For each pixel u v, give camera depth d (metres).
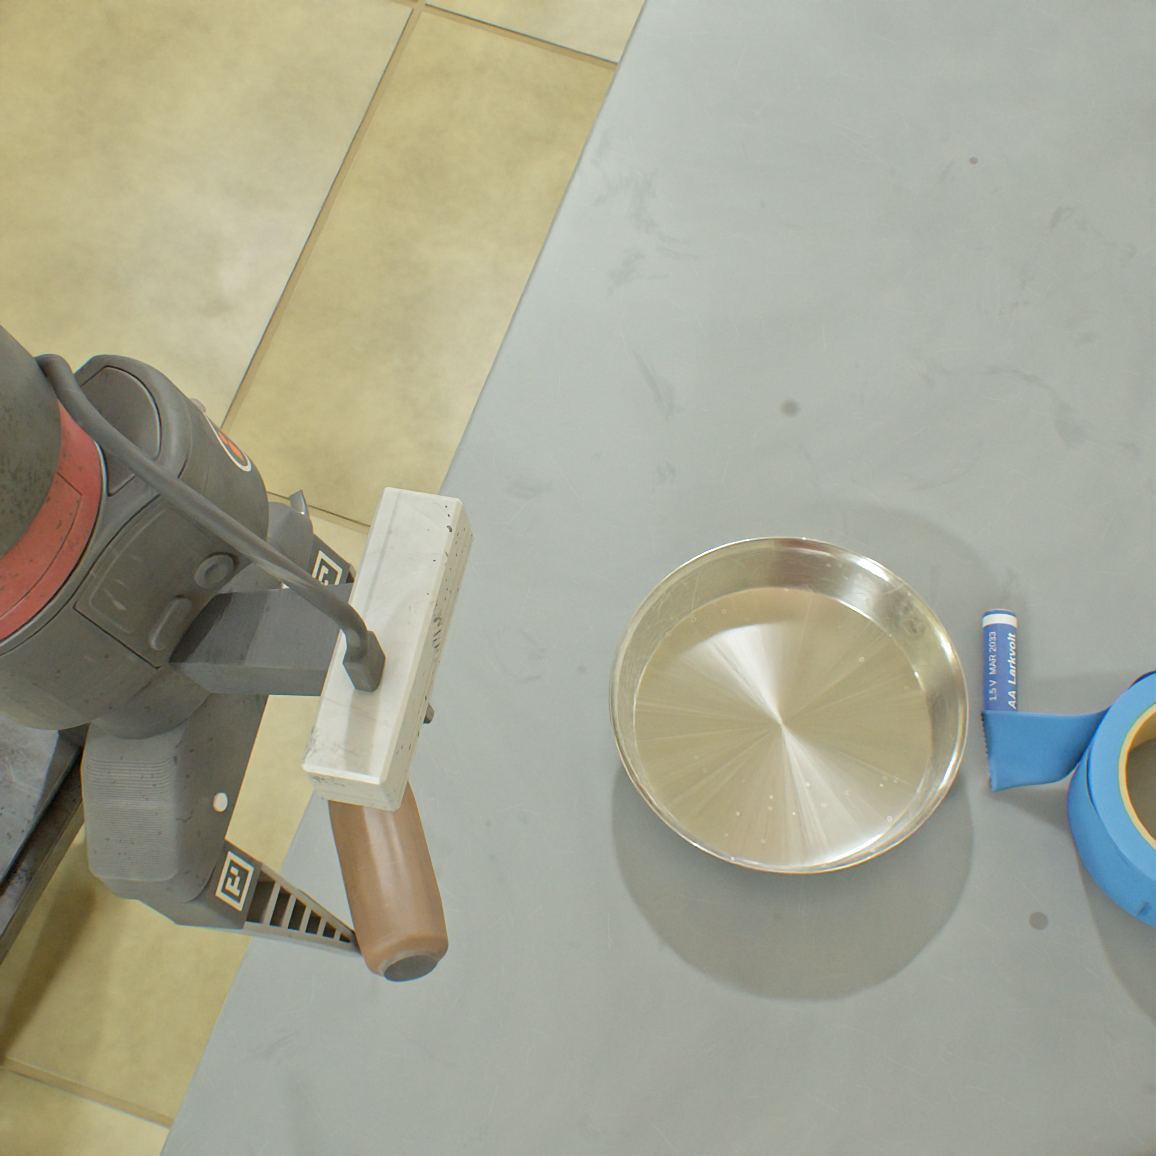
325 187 2.130
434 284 2.095
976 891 1.130
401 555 0.771
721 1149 1.084
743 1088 1.094
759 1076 1.096
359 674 0.741
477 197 2.128
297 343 2.072
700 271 1.253
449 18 2.201
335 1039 1.101
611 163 1.277
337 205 2.124
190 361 2.064
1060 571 1.191
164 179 2.132
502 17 2.199
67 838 1.778
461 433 2.041
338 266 2.101
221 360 2.065
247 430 2.040
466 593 1.183
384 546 0.773
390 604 0.764
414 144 2.148
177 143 2.146
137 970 1.866
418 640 0.758
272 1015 1.105
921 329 1.241
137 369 0.769
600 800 1.144
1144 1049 1.103
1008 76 1.299
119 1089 1.832
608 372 1.230
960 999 1.110
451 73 2.176
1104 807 1.095
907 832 1.097
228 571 0.774
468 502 1.202
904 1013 1.108
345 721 0.750
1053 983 1.114
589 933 1.120
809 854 1.123
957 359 1.235
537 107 2.164
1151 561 1.193
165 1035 1.847
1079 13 1.314
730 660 1.158
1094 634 1.178
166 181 2.131
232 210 2.121
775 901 1.127
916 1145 1.086
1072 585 1.188
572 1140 1.085
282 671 0.773
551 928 1.121
